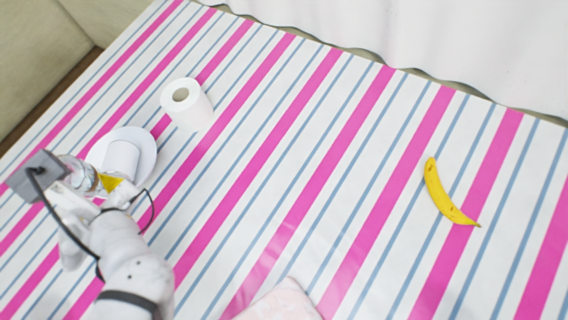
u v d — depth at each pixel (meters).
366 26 0.939
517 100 0.824
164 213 0.895
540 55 0.703
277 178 0.879
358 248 0.767
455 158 0.816
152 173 0.957
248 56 1.086
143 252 0.499
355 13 0.917
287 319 0.684
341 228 0.793
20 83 2.318
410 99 0.910
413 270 0.726
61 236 0.511
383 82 0.949
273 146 0.923
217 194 0.891
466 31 0.771
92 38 2.542
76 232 0.519
